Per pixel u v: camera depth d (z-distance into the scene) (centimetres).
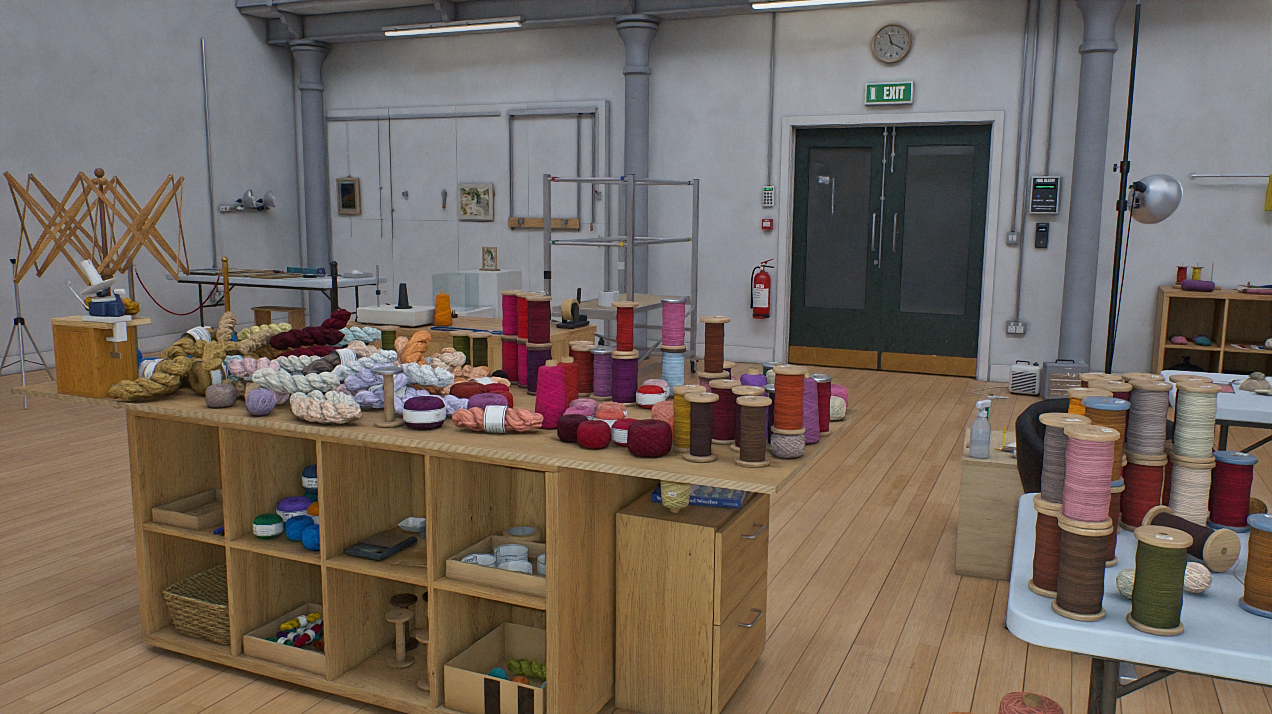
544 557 261.1
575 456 226.1
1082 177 704.6
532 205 916.2
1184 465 191.5
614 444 237.7
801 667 294.0
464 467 260.7
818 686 282.5
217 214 944.7
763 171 832.1
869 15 779.8
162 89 878.5
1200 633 148.9
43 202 784.6
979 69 752.3
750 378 242.2
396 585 294.7
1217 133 694.5
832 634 316.8
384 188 982.5
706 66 840.0
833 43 794.2
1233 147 691.7
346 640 275.3
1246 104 685.1
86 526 414.1
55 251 336.2
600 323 903.9
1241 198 693.9
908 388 746.5
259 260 997.6
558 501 232.5
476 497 267.2
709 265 863.4
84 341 285.2
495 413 246.0
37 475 489.5
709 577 252.7
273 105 1000.3
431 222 965.0
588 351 294.7
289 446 298.3
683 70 848.9
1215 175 691.4
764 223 833.1
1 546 389.4
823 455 543.8
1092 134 697.7
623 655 266.4
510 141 916.3
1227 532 172.7
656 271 884.8
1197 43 692.0
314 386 271.8
